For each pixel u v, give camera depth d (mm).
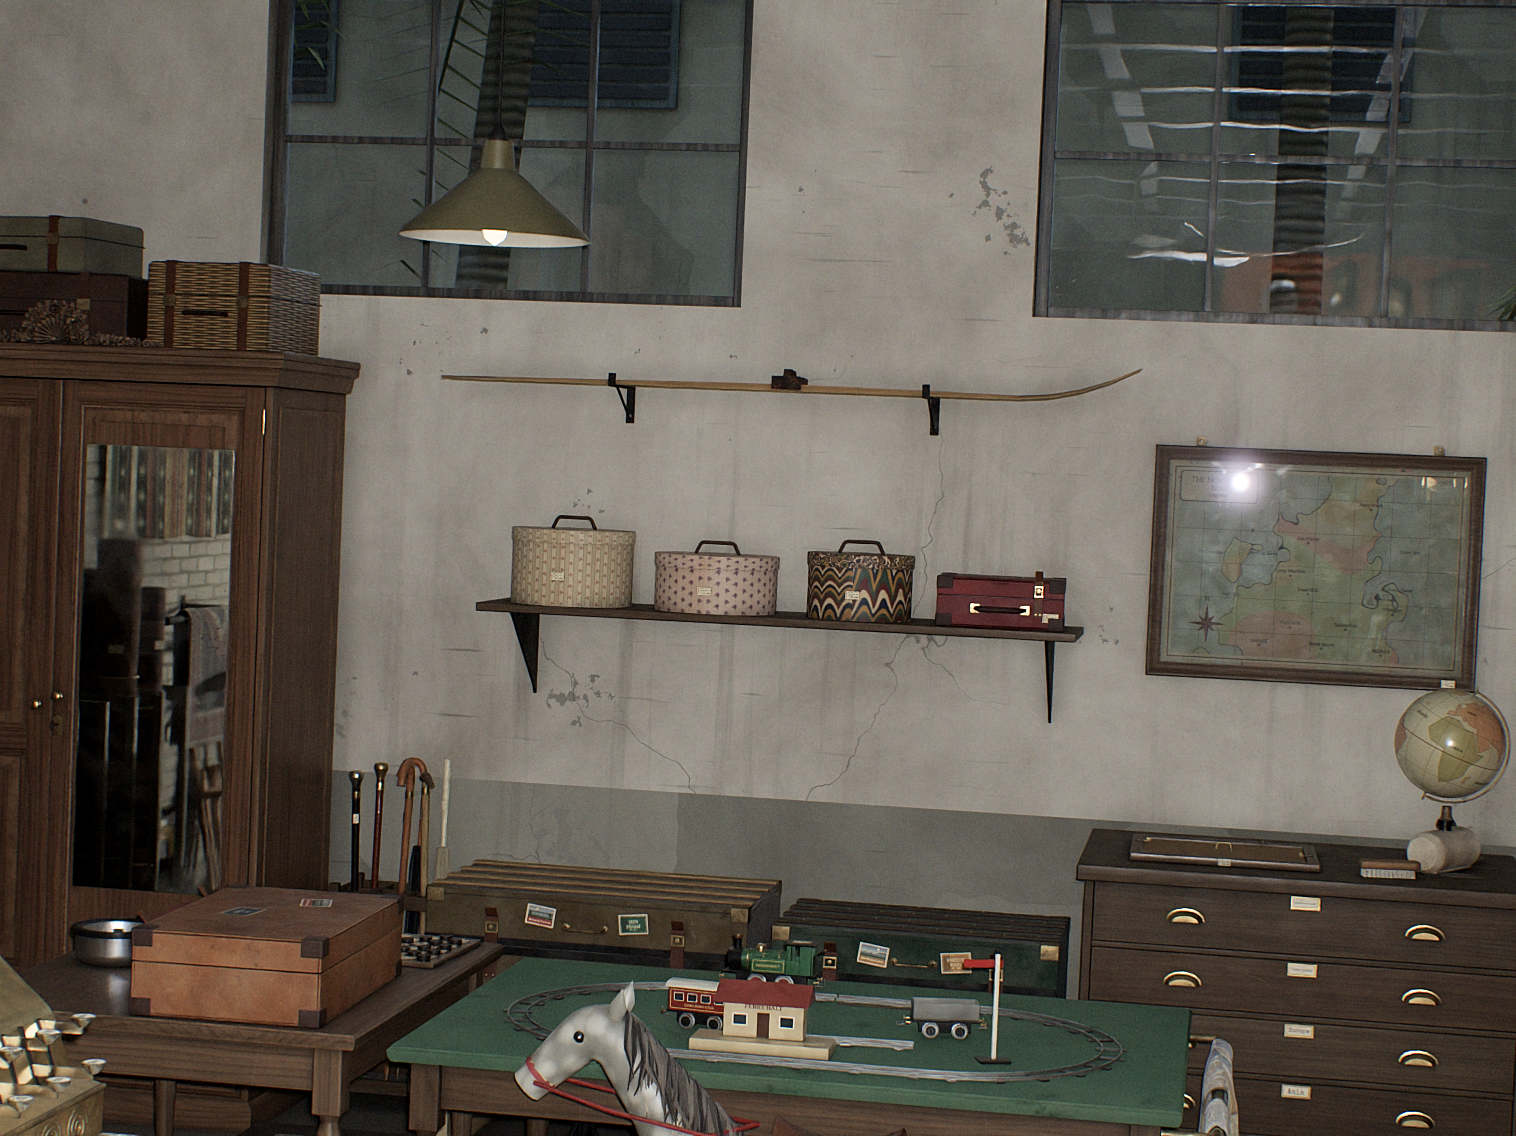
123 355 7043
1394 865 6521
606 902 6818
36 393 7128
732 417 7404
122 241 7419
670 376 7432
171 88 7668
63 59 7723
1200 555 7182
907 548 7328
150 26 7673
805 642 7386
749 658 7415
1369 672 7107
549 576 7146
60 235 7253
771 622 7035
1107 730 7245
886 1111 4729
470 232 5463
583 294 7541
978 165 7263
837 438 7354
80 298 7247
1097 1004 5506
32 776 7162
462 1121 5741
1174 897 6522
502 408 7520
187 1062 4929
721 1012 5060
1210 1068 5135
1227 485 7164
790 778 7404
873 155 7313
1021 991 6653
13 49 7750
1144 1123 4602
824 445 7361
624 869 7496
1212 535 7173
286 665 7205
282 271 7222
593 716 7499
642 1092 4339
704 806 7450
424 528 7571
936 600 7318
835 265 7341
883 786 7359
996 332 7267
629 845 7492
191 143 7662
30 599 7146
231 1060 4914
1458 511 7059
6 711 7174
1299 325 7192
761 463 7393
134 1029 4894
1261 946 6488
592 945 6825
